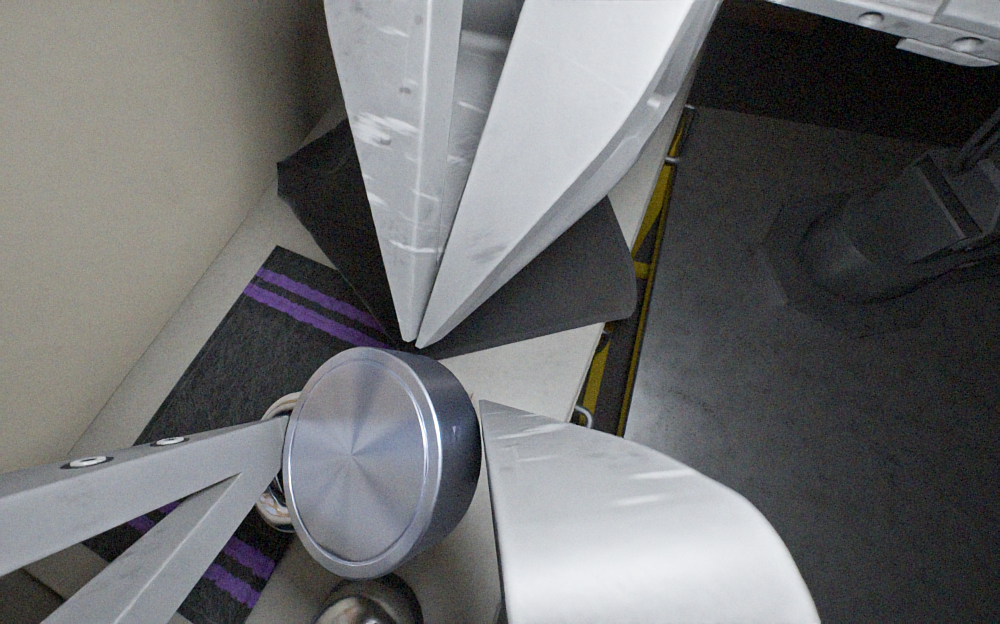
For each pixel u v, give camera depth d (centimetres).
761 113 153.1
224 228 42.8
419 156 6.3
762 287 50.5
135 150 32.8
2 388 30.4
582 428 5.7
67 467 5.9
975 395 44.3
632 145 7.9
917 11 6.2
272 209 43.0
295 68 43.8
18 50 25.1
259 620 29.2
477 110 8.4
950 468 41.8
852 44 162.9
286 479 9.2
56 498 5.3
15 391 31.2
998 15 5.8
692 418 45.4
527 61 5.1
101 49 28.6
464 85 8.5
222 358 36.6
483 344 35.6
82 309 33.4
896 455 42.6
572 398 33.6
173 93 33.8
